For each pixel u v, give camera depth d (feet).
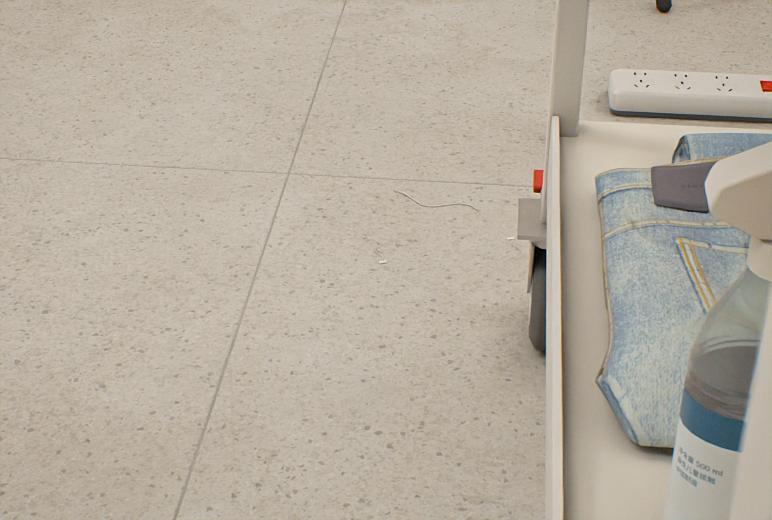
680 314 2.759
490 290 4.474
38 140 5.351
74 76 5.841
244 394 4.015
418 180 5.094
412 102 5.635
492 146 5.313
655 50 6.073
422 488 3.676
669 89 5.491
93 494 3.655
